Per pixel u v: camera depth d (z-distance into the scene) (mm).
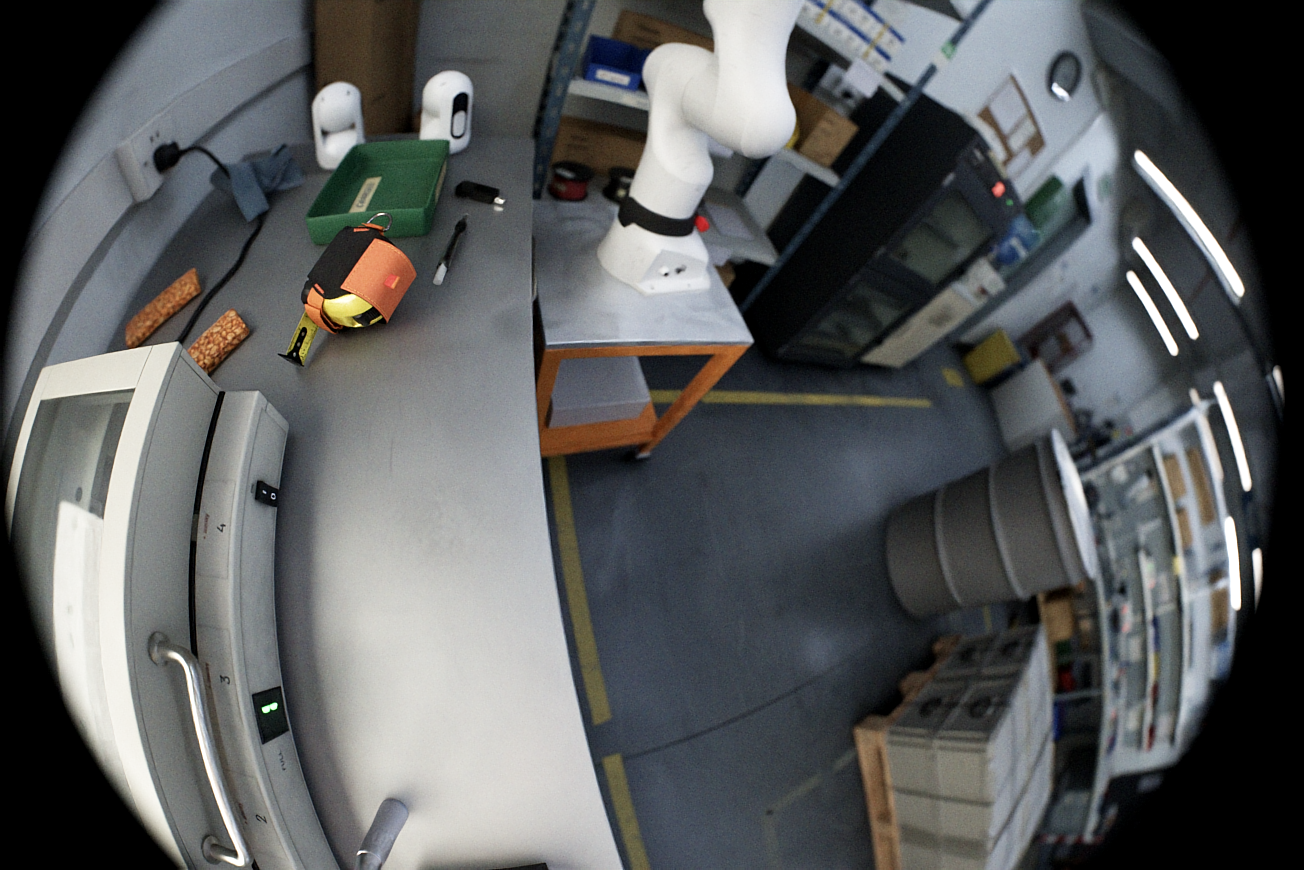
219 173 199
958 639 1161
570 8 591
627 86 602
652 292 609
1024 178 1117
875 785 833
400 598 199
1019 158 994
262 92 264
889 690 1084
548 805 161
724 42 267
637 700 849
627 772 732
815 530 1315
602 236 654
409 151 373
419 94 728
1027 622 1681
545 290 544
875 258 1054
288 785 81
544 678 209
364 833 99
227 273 221
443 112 355
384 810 110
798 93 748
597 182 1007
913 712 874
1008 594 880
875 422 1782
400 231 319
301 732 122
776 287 1523
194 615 89
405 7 386
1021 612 1690
